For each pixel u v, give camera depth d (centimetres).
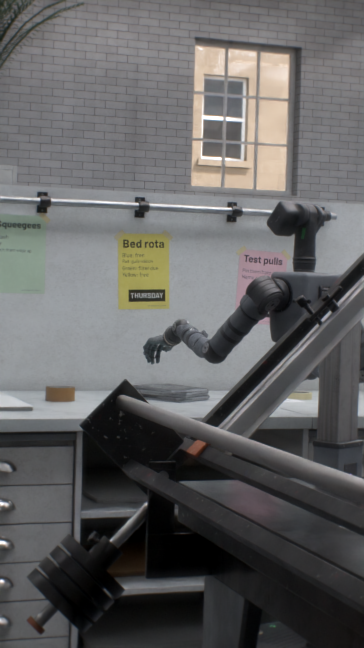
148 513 252.0
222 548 237.7
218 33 1327.3
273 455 171.5
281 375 249.1
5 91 1254.9
